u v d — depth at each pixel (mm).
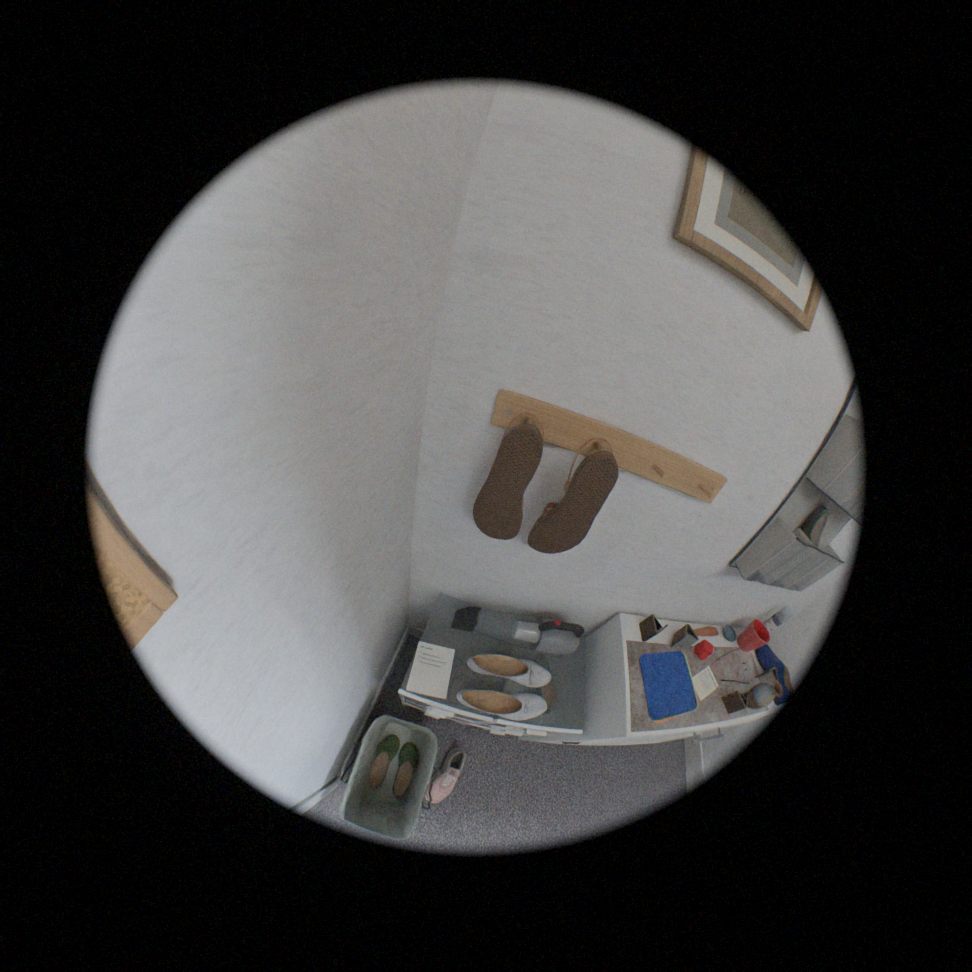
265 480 155
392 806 392
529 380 386
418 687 500
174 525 82
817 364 187
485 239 286
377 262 182
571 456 433
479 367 395
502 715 453
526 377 385
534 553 578
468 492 531
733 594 496
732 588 486
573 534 422
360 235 145
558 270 288
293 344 141
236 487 128
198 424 90
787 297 159
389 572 544
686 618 594
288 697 203
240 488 132
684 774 452
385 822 280
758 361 244
